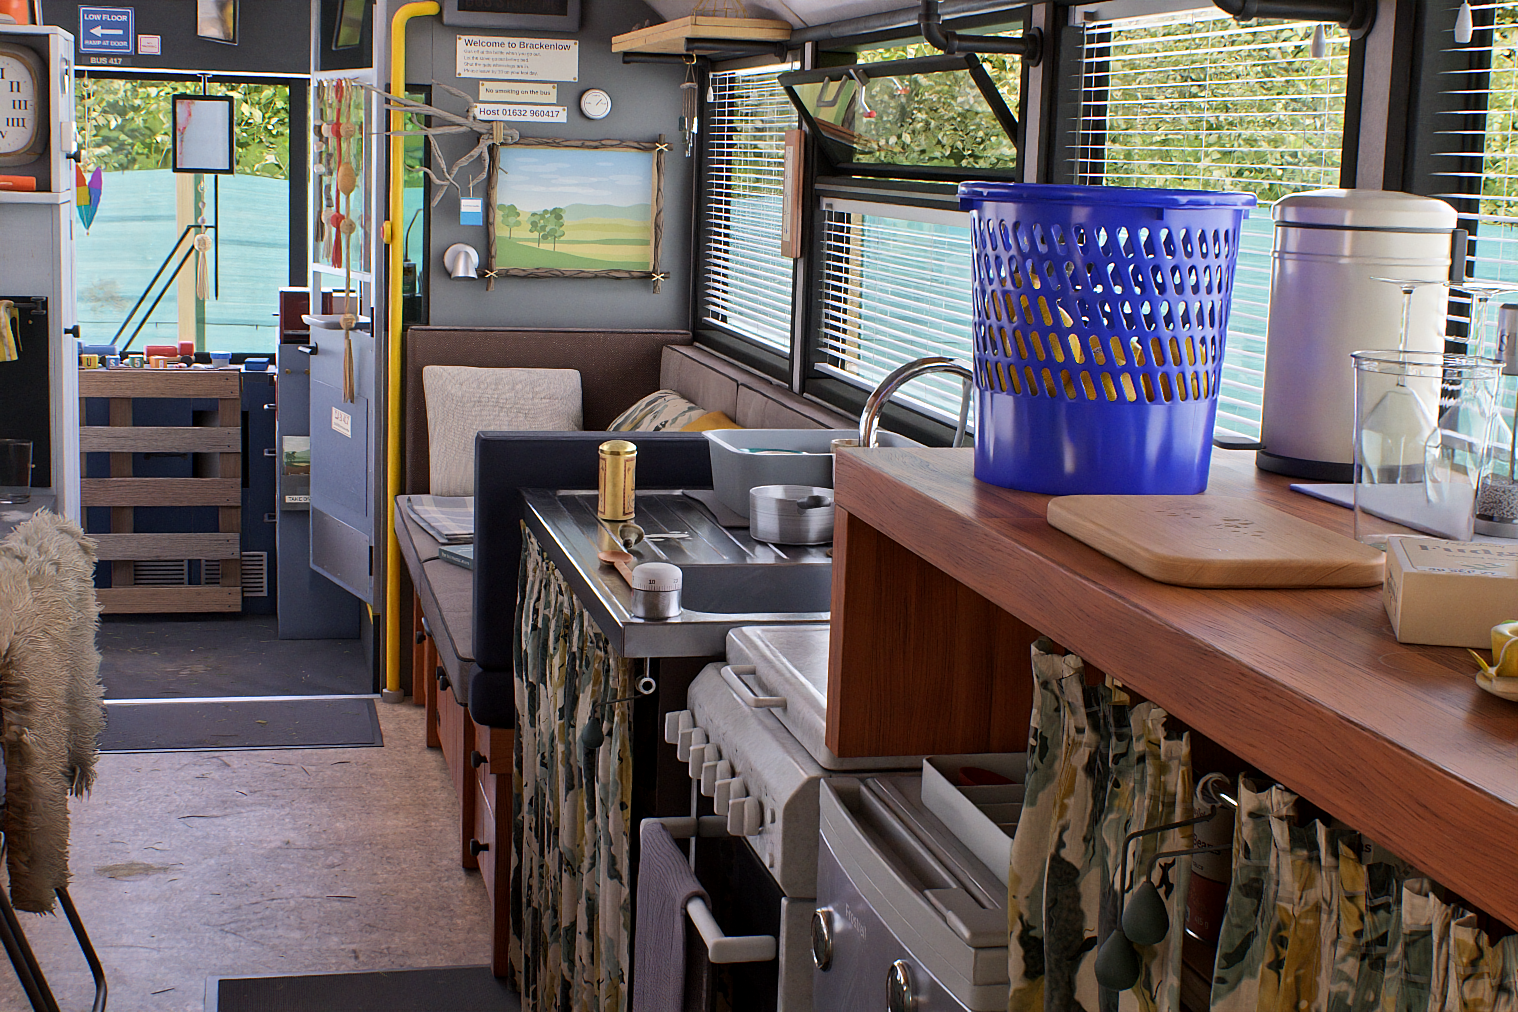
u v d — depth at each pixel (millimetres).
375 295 5697
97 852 4487
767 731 2373
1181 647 1345
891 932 1857
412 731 5501
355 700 5764
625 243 5771
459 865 4492
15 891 2896
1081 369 1848
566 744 3080
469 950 4019
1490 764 1062
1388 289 1980
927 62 3502
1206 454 1916
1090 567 1548
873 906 1908
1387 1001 1112
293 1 6416
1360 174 2310
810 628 2669
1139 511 1673
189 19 6358
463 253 5593
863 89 3890
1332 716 1157
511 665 3784
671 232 5806
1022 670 2173
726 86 5692
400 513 5370
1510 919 991
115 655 6182
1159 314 1838
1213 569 1478
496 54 5623
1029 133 3295
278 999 3742
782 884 2215
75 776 3355
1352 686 1215
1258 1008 1214
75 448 5454
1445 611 1321
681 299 5842
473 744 4411
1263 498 1903
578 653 3050
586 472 3756
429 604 4528
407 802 4908
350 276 5896
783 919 2232
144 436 6502
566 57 5665
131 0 6312
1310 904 1189
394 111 5529
